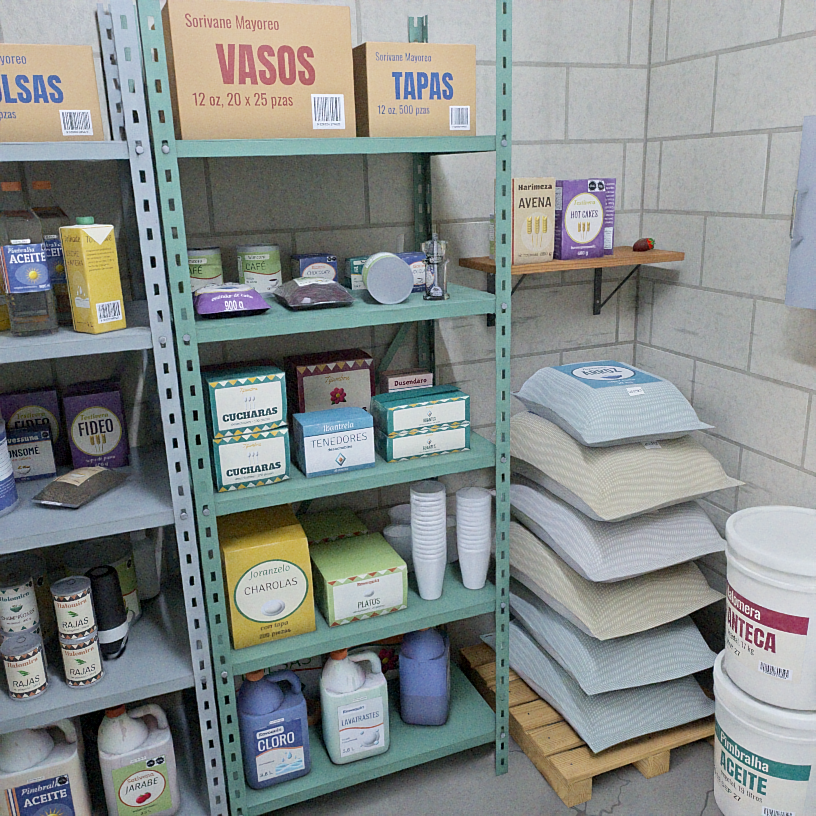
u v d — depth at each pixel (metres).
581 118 2.247
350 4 1.937
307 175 2.001
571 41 2.177
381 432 1.829
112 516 1.575
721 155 2.077
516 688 2.319
